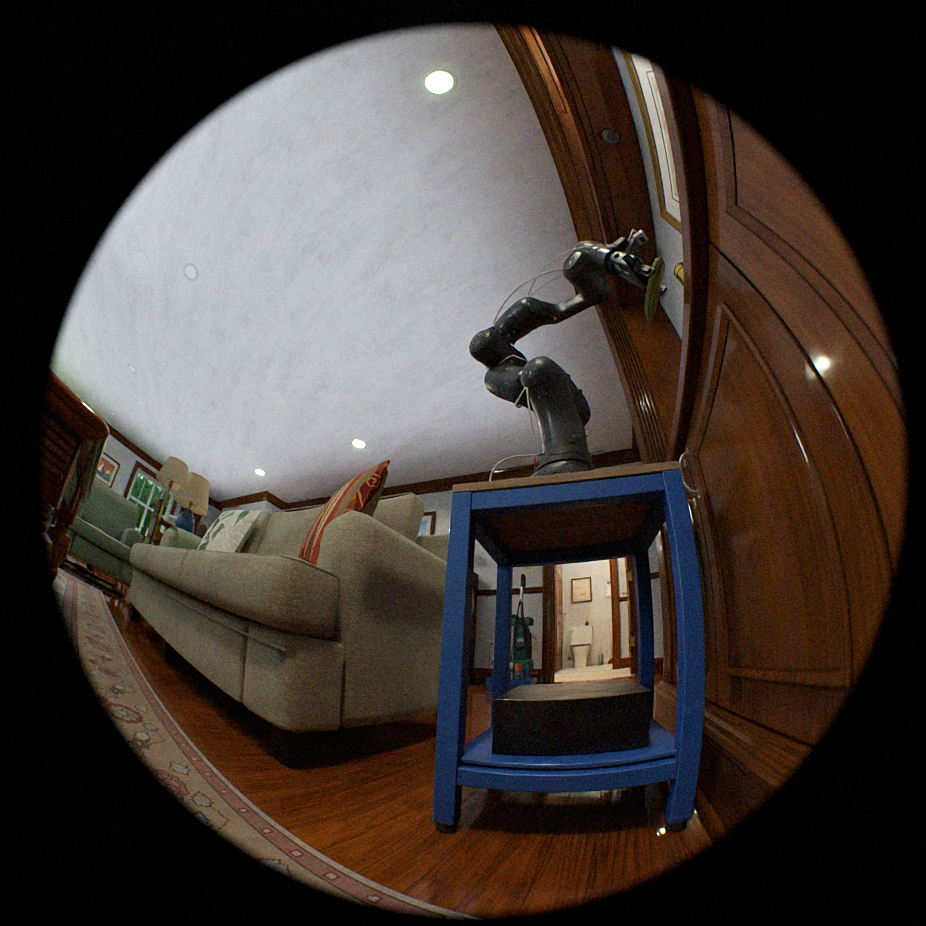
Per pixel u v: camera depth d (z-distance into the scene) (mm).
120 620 843
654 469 496
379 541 811
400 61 697
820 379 152
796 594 203
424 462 4099
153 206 998
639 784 270
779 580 244
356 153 1195
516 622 2896
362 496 1036
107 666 348
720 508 453
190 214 1214
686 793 231
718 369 373
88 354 1960
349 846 212
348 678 622
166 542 1367
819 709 112
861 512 112
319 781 393
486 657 3211
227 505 5789
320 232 1644
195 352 2407
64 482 231
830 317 115
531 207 1537
